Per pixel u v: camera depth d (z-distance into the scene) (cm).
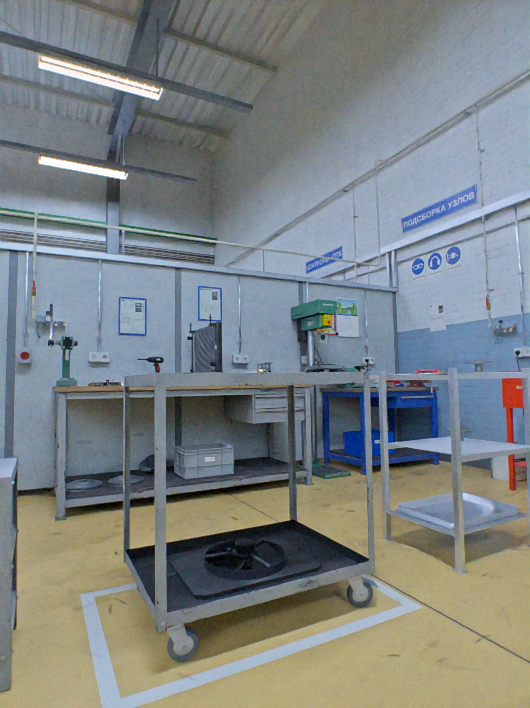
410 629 147.3
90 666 129.6
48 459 339.5
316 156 682.3
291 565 164.0
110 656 134.6
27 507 303.5
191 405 396.4
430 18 479.6
